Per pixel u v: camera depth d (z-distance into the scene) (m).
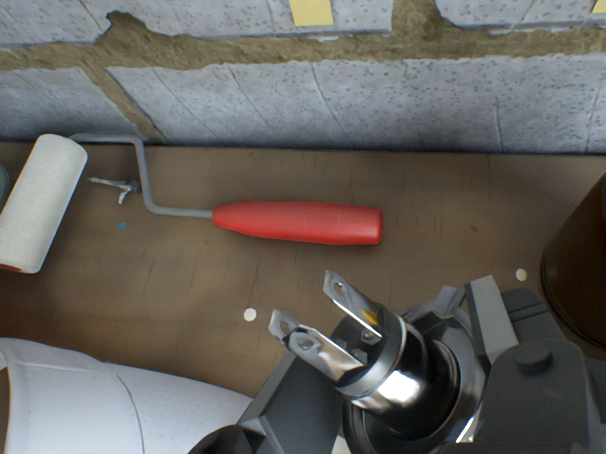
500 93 0.236
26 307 0.286
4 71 0.284
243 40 0.227
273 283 0.262
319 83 0.250
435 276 0.247
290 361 0.101
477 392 0.081
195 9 0.213
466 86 0.235
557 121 0.250
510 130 0.264
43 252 0.288
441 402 0.088
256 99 0.272
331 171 0.290
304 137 0.304
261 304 0.258
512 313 0.082
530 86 0.228
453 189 0.268
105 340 0.265
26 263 0.275
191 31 0.227
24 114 0.331
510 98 0.239
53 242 0.305
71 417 0.172
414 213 0.266
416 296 0.244
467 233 0.254
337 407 0.108
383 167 0.284
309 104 0.269
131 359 0.257
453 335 0.101
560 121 0.250
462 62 0.220
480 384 0.081
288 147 0.319
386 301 0.245
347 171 0.288
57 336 0.272
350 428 0.101
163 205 0.302
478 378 0.082
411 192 0.273
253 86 0.261
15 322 0.282
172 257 0.283
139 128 0.325
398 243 0.259
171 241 0.288
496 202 0.260
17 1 0.225
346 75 0.240
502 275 0.240
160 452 0.185
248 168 0.303
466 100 0.245
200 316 0.261
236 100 0.276
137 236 0.295
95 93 0.291
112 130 0.334
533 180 0.262
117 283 0.282
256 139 0.315
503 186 0.263
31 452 0.151
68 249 0.300
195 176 0.308
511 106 0.244
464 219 0.259
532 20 0.192
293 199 0.286
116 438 0.178
